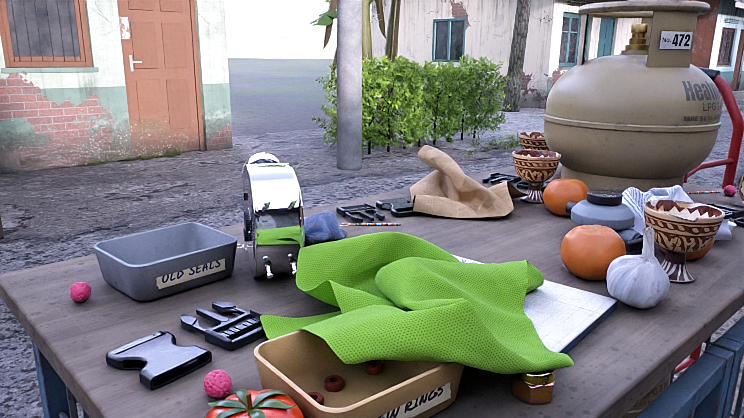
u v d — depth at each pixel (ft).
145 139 21.560
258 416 0.963
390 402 1.083
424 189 2.970
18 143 18.529
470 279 1.640
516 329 1.511
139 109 21.151
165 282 1.746
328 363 1.350
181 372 1.352
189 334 1.550
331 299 1.599
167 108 21.888
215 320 1.590
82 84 19.469
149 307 1.710
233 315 1.664
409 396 1.116
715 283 1.940
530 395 1.247
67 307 1.703
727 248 2.296
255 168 1.848
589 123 2.802
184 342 1.507
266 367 1.158
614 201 2.279
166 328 1.582
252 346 1.491
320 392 1.269
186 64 22.008
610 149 2.779
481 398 1.277
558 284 1.839
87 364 1.396
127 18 20.011
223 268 1.891
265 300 1.767
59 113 19.161
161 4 20.918
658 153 2.723
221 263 1.882
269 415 0.976
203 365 1.394
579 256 1.903
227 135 23.542
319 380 1.314
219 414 0.977
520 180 3.467
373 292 1.742
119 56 20.091
